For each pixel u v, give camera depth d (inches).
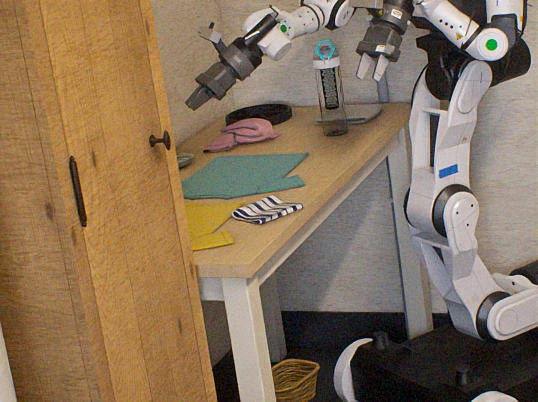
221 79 135.95
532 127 158.89
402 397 148.29
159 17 153.83
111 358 102.91
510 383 145.13
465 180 145.18
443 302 170.12
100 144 101.92
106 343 102.27
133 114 106.58
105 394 102.02
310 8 142.56
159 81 110.58
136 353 106.42
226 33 169.12
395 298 172.34
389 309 173.14
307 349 177.92
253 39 135.52
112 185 103.45
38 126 95.82
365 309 174.38
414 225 147.35
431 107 147.14
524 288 151.98
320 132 153.71
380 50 133.54
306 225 132.91
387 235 169.96
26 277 100.38
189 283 114.89
